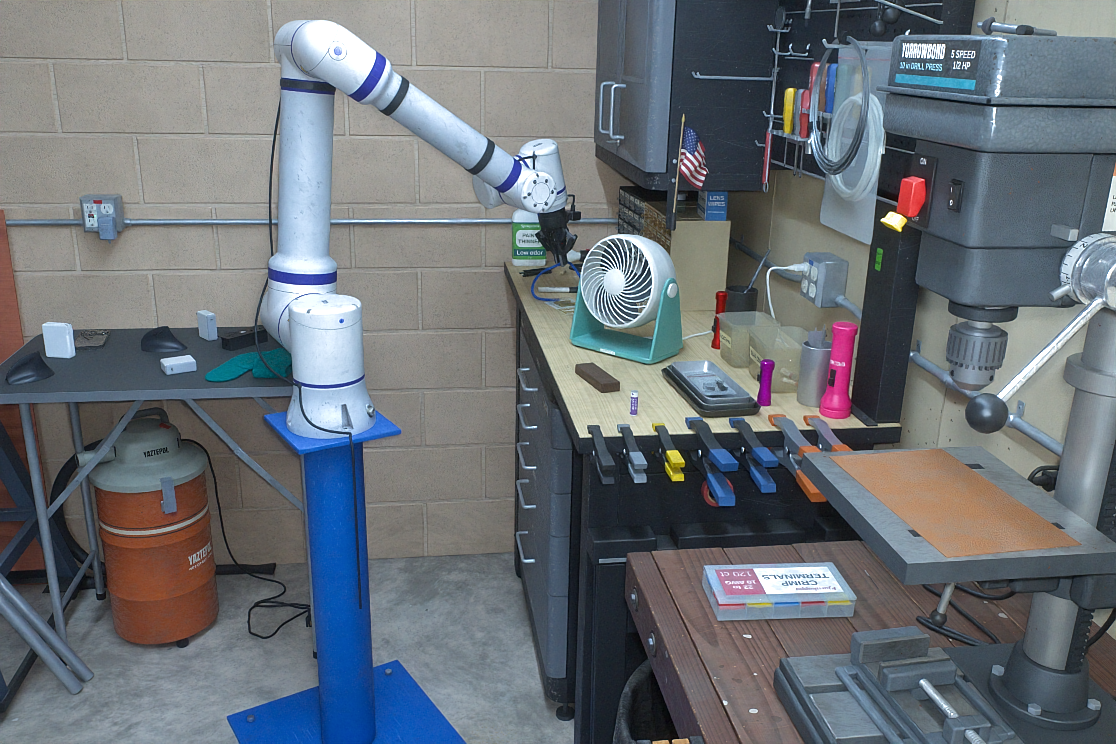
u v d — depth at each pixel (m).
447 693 2.757
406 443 3.327
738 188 2.420
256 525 3.345
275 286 2.282
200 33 2.830
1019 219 0.858
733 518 1.933
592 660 1.941
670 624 1.327
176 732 2.579
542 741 2.578
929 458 1.105
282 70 2.179
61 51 2.794
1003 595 1.379
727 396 1.957
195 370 2.660
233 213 3.004
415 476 3.370
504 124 3.033
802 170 2.164
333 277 2.322
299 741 2.539
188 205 2.982
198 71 2.864
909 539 0.925
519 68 2.990
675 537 1.875
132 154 2.909
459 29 2.926
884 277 1.811
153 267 3.022
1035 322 1.503
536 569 2.741
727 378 2.003
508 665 2.887
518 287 2.817
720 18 2.283
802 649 1.279
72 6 2.761
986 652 1.202
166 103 2.877
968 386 0.960
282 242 2.272
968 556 0.897
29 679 2.775
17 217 2.920
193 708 2.672
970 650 1.205
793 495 1.936
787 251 2.491
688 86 2.323
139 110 2.873
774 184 2.564
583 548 1.940
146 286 3.037
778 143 2.315
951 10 1.595
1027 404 1.528
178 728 2.594
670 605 1.371
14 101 2.818
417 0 2.883
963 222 0.864
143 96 2.862
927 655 1.193
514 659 2.915
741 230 2.835
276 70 2.890
